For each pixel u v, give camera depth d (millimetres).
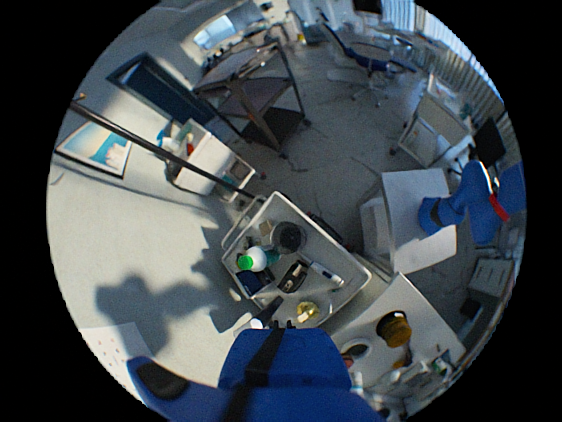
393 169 1117
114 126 118
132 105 507
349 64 1136
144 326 121
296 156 1462
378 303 302
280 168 1493
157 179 644
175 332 183
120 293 121
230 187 711
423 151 825
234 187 739
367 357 248
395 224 482
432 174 436
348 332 306
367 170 1206
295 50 2095
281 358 62
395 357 201
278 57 2178
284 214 519
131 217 315
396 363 178
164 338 142
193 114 1882
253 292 391
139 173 501
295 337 99
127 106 447
